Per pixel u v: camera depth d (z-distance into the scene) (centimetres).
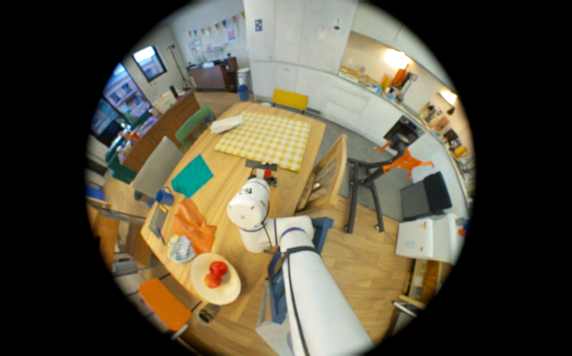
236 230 49.6
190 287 33.2
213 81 216.1
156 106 82.8
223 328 57.9
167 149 57.3
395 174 153.2
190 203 53.3
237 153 66.1
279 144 70.2
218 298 28.8
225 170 62.9
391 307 60.1
